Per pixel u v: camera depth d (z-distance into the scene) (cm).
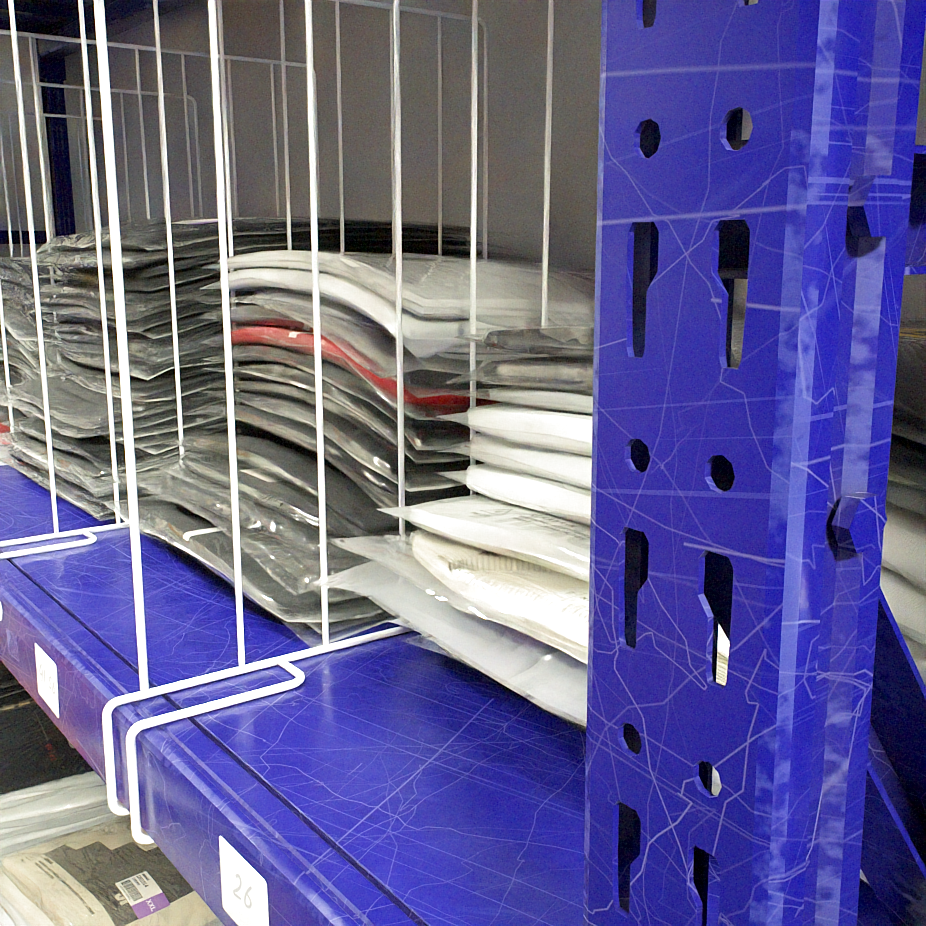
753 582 18.7
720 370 18.7
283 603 57.8
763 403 18.0
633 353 20.5
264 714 48.7
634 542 22.6
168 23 173.3
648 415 20.2
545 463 51.1
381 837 38.7
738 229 21.1
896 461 36.7
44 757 150.1
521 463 52.5
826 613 19.5
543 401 51.5
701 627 19.8
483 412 54.3
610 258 20.5
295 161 145.6
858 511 18.6
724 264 21.1
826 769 20.2
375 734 46.7
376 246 91.9
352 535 60.2
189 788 43.0
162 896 117.1
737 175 17.9
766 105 17.3
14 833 146.8
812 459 18.0
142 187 191.1
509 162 109.9
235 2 153.9
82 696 53.8
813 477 18.1
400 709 49.2
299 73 141.9
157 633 58.9
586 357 54.6
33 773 146.8
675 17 18.6
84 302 88.7
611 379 20.9
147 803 47.4
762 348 17.9
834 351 17.9
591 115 99.7
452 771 43.5
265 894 37.8
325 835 39.0
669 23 18.7
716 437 18.9
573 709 47.2
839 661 19.7
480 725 47.5
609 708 22.1
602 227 20.6
